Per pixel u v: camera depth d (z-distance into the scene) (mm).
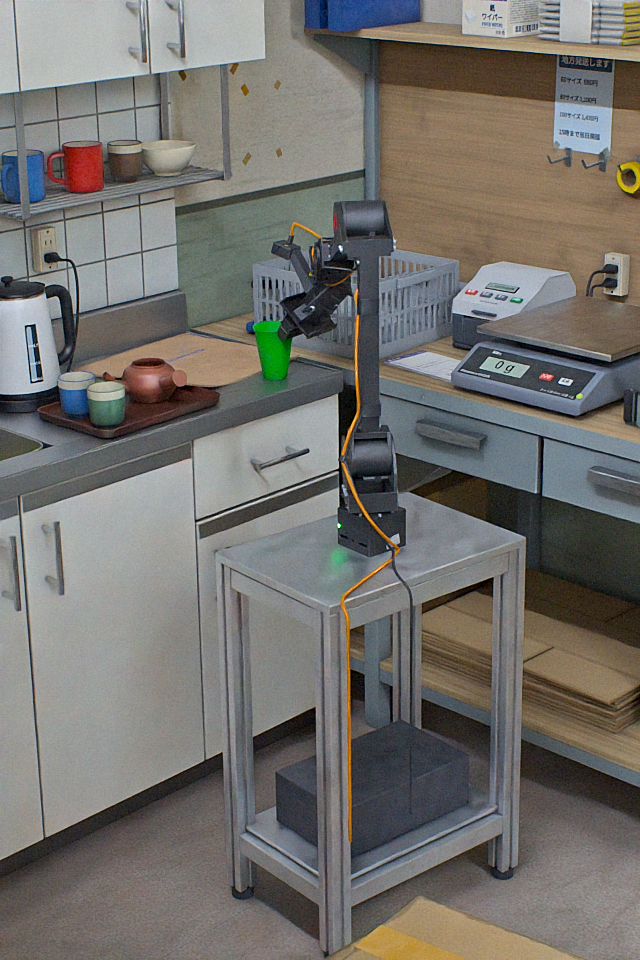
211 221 3914
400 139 4136
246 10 3452
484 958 1888
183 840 3438
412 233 4182
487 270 3745
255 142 3956
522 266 3763
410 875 3109
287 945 3107
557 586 3976
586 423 3250
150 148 3667
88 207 3651
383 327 3891
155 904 3234
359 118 4179
